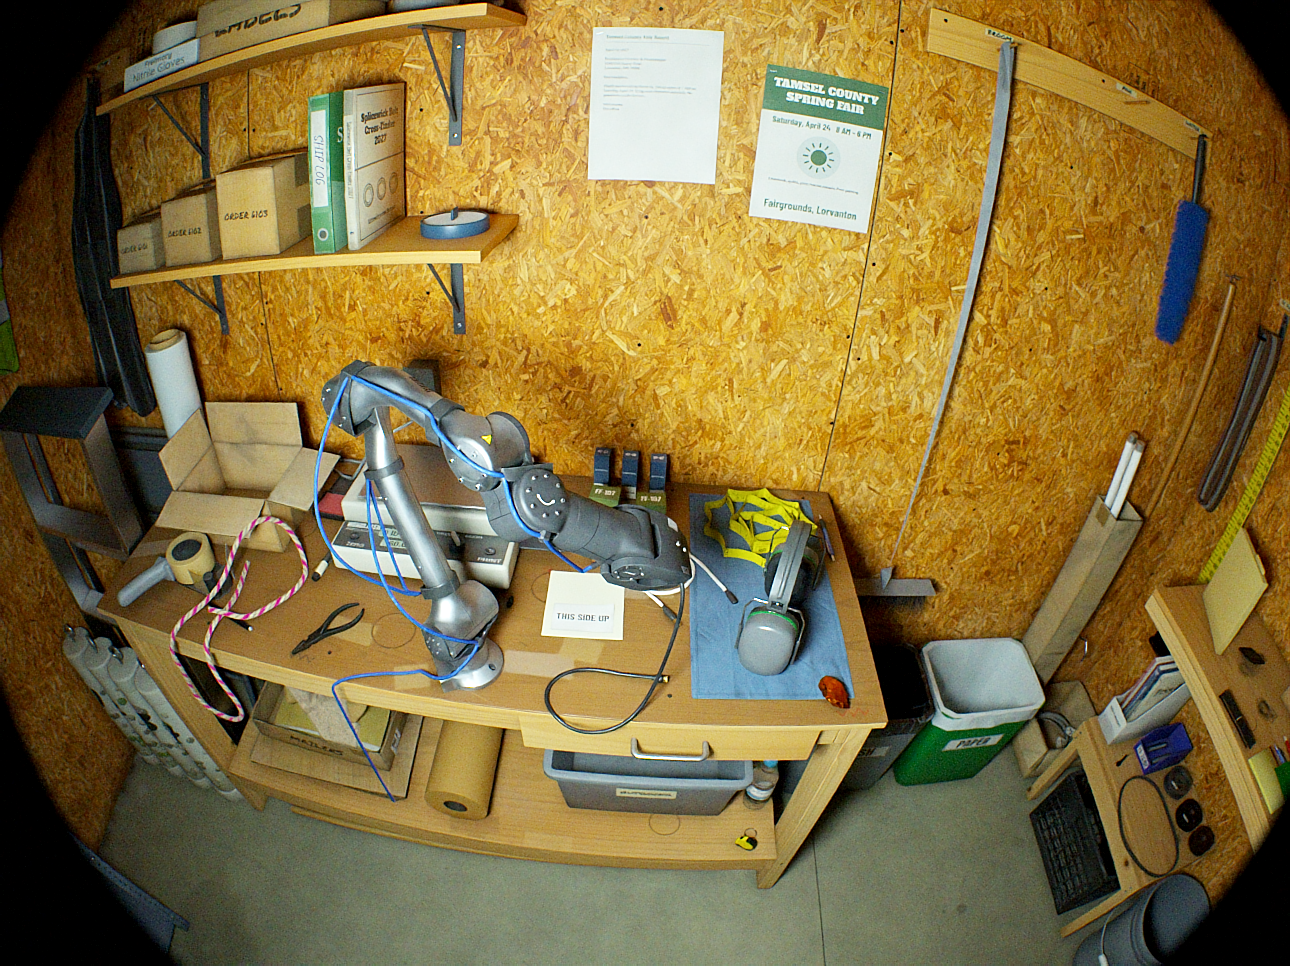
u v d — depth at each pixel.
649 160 1.030
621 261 1.135
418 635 0.980
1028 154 0.978
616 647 1.007
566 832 1.314
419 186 1.047
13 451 0.885
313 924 1.130
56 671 1.045
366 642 0.950
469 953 1.180
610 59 0.930
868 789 1.695
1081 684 1.803
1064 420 1.292
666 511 1.308
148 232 0.831
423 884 1.329
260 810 1.374
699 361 1.242
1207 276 1.060
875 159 1.013
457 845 1.301
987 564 1.530
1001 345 1.201
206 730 1.182
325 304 1.169
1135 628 1.622
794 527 0.954
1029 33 0.840
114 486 0.952
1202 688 0.920
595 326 1.205
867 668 0.994
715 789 1.230
